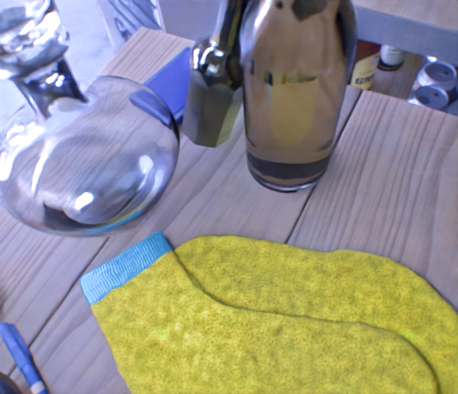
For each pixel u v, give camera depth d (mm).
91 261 366
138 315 324
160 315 321
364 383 280
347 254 336
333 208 369
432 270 331
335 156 399
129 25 1216
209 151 417
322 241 353
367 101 432
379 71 923
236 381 293
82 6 2078
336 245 350
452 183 371
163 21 888
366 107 428
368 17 457
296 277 330
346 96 438
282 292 324
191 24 937
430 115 414
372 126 414
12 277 363
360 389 279
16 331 333
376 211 363
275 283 329
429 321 301
